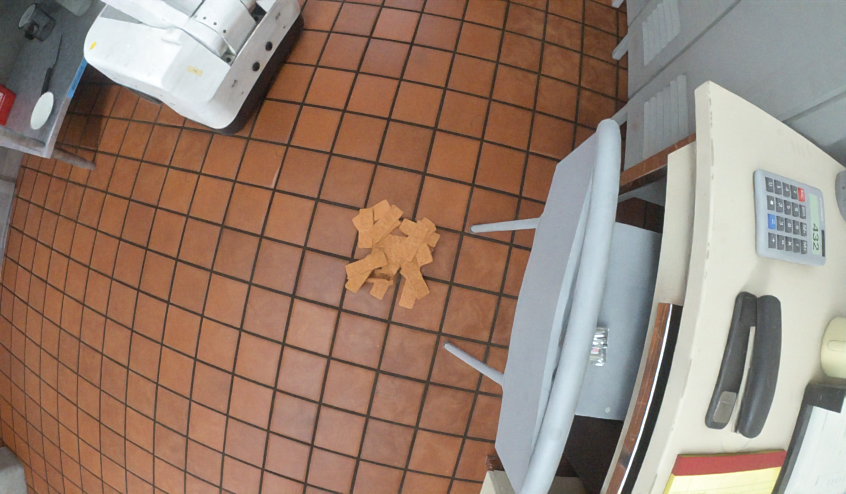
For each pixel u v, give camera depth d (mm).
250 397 966
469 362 821
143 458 923
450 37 1108
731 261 287
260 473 937
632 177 555
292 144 1058
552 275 311
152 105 1072
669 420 276
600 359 512
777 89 368
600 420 776
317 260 1018
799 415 263
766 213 281
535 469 224
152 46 696
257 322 994
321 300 1005
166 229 1021
